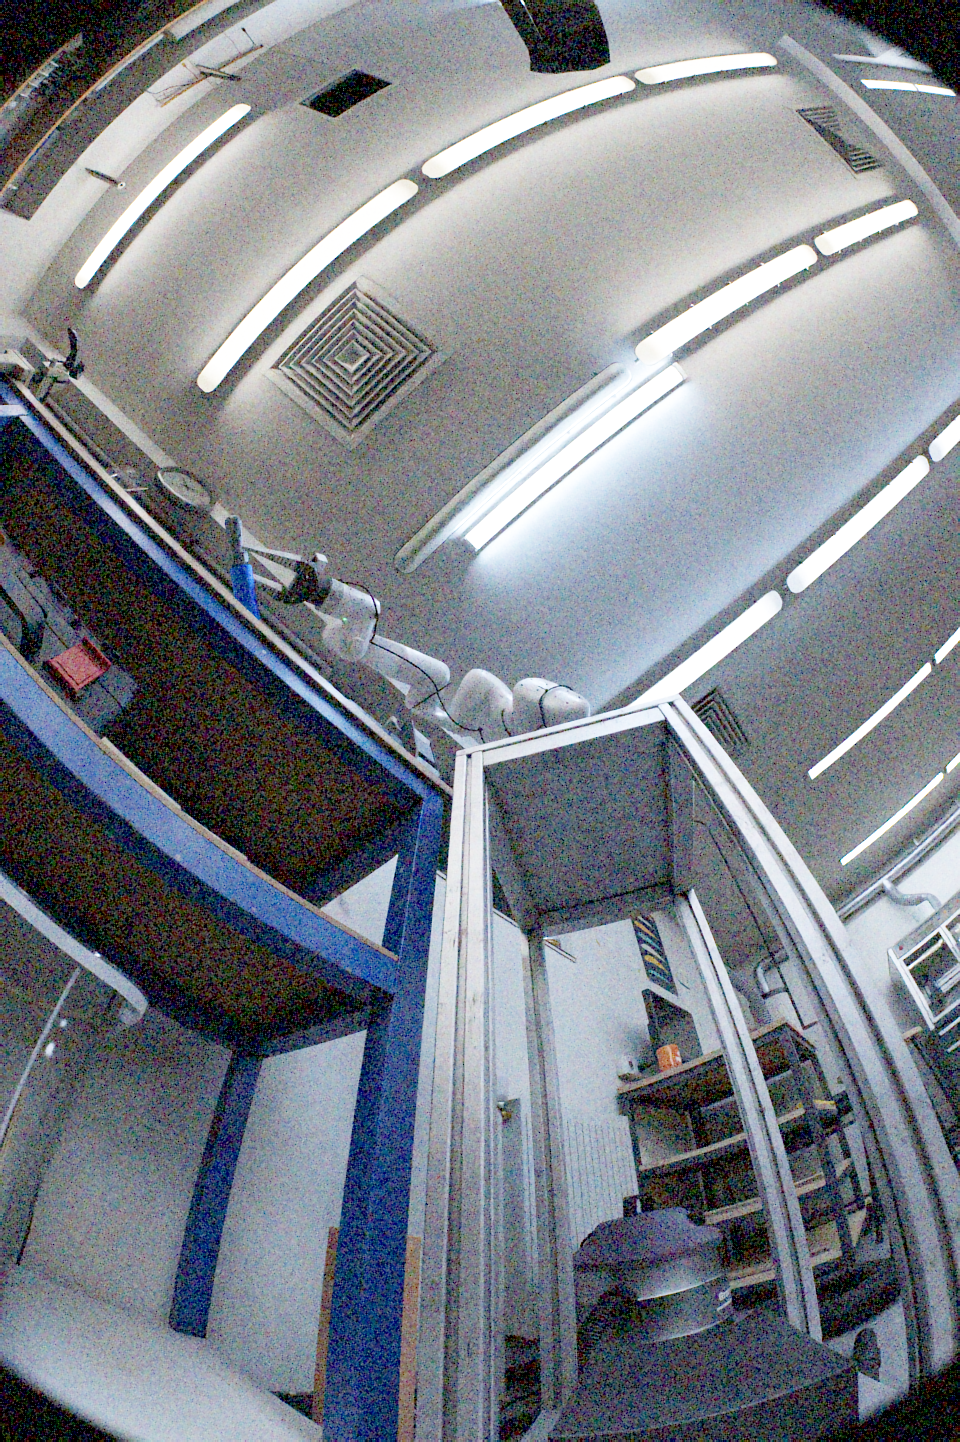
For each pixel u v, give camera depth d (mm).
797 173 662
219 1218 291
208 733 660
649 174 873
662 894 780
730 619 1915
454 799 575
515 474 1589
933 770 2372
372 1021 383
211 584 545
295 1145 514
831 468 1510
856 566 1730
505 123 723
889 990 2160
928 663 1939
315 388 1457
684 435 1526
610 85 513
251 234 1031
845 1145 793
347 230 1030
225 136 637
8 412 327
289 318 1282
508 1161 694
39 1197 161
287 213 996
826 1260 321
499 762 621
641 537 1755
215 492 1641
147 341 1233
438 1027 314
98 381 1285
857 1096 166
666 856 766
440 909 1250
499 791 692
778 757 2294
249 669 564
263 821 747
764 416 1440
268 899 358
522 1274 442
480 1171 205
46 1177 193
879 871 2856
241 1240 317
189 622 529
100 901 416
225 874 339
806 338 1208
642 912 788
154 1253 213
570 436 1562
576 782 683
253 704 634
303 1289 293
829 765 2327
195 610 521
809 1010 2600
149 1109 394
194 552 1581
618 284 1212
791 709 2140
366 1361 86
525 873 782
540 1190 398
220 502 1665
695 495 1650
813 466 1520
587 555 1803
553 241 1124
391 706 1994
